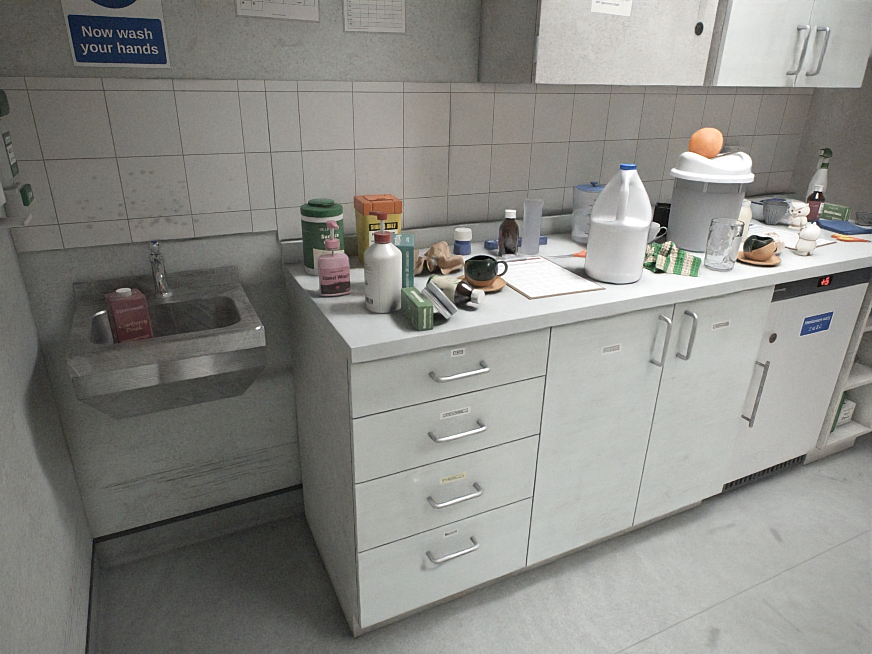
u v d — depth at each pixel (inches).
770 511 82.02
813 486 87.27
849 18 73.97
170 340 50.64
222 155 59.85
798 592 69.09
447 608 66.12
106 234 57.91
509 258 67.20
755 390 76.58
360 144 65.54
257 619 64.35
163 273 56.68
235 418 71.29
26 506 44.74
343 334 47.97
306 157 63.52
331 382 53.63
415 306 48.61
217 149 59.45
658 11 62.52
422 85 66.16
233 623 63.83
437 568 60.41
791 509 82.48
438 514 57.64
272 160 62.12
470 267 57.49
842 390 85.13
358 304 54.27
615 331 59.08
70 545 57.01
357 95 63.48
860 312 80.99
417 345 48.33
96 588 66.05
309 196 65.19
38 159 53.36
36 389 54.13
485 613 65.60
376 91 64.20
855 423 94.88
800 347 77.50
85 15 51.14
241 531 76.61
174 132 57.26
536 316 52.76
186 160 58.60
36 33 50.30
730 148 88.67
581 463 64.31
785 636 63.57
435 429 53.52
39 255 56.31
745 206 76.01
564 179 79.19
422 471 54.69
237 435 72.23
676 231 73.45
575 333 56.77
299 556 72.83
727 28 66.29
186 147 58.18
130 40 53.16
